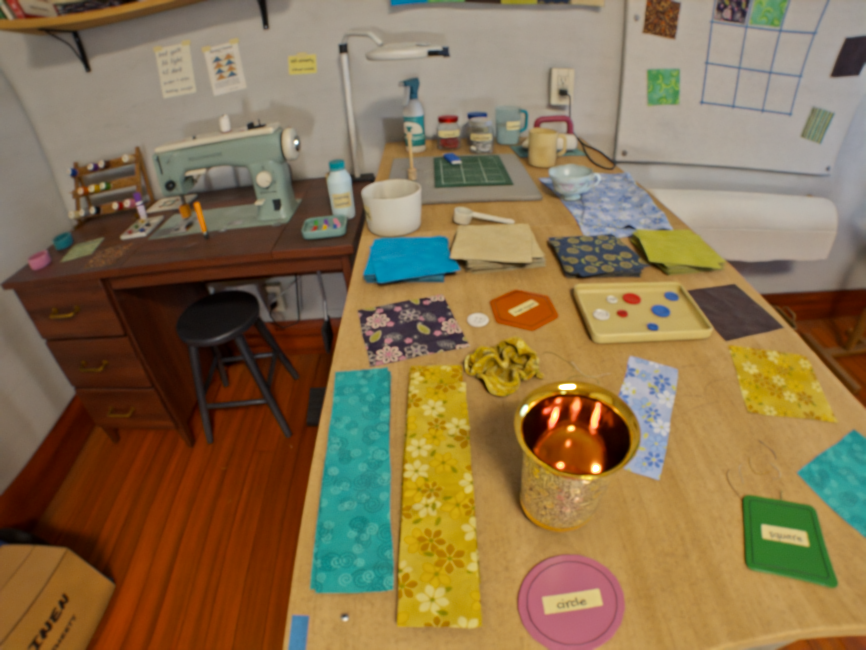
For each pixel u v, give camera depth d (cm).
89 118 126.9
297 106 133.6
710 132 137.6
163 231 120.1
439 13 119.0
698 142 140.0
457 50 125.9
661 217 82.5
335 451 42.1
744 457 38.7
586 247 72.7
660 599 28.9
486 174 104.4
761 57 120.6
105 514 122.9
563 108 137.1
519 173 105.6
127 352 119.7
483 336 57.1
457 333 57.7
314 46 122.8
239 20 115.4
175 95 126.9
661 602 28.7
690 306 58.9
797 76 123.4
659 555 32.0
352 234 107.4
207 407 144.3
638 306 60.1
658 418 44.1
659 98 131.3
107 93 122.9
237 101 130.8
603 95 134.3
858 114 133.4
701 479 37.5
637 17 115.7
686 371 49.6
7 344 116.0
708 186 153.1
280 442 151.6
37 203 129.7
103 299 108.3
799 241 139.2
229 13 113.7
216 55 121.0
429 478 39.3
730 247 140.7
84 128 128.7
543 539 34.6
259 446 150.1
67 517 120.2
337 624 29.2
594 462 35.9
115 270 102.8
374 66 127.8
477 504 37.8
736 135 137.7
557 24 121.0
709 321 57.0
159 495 131.3
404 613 29.2
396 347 56.0
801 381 46.0
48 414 131.6
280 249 103.2
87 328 113.9
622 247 72.4
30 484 117.4
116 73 119.5
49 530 115.7
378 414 45.9
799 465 36.7
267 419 160.6
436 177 103.9
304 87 130.2
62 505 123.9
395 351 55.3
